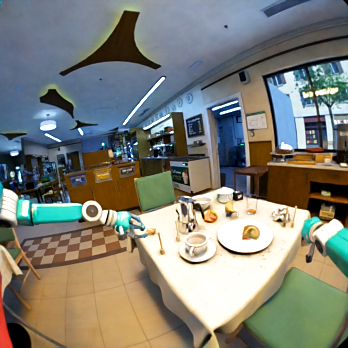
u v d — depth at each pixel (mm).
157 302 840
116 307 775
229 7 860
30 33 621
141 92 3670
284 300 312
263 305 340
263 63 1670
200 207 643
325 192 1009
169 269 437
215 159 3474
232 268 384
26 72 1240
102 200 2570
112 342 443
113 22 1062
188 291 330
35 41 792
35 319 395
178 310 352
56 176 7886
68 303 711
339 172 774
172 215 885
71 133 6730
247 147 2497
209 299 286
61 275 1045
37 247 1471
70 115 4077
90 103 3617
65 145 8370
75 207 370
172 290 356
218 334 477
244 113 2372
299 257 857
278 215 596
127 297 893
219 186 3602
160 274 447
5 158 5432
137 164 2845
